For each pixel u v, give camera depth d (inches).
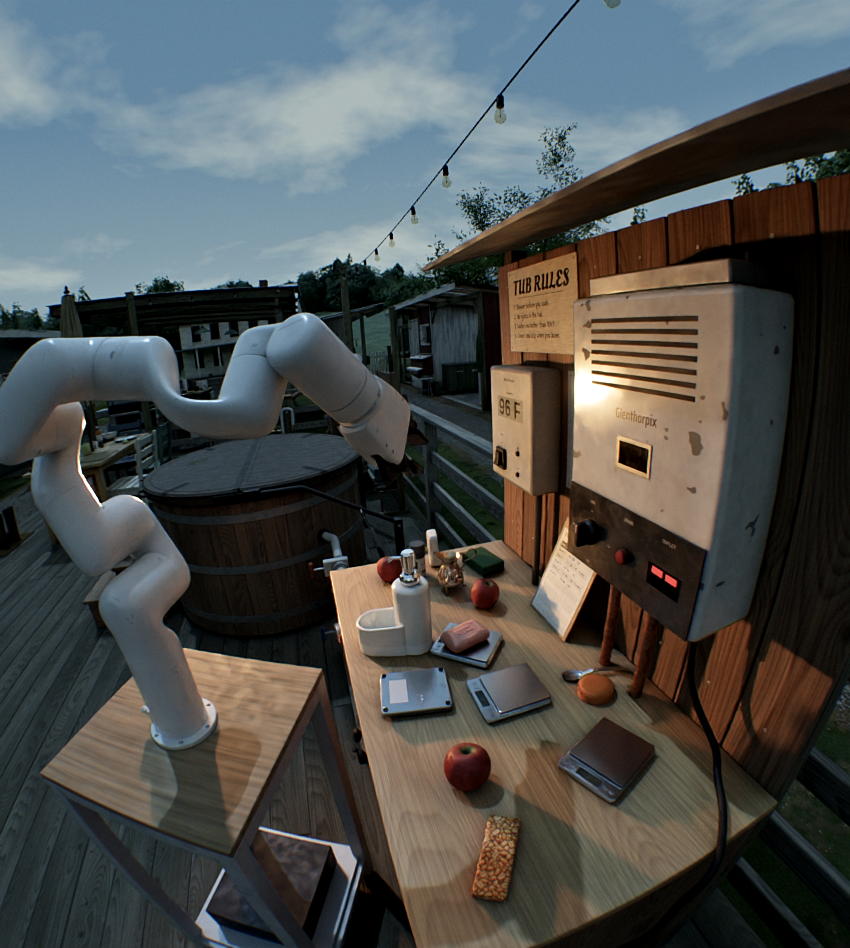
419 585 33.44
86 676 74.45
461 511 103.62
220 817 19.84
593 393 24.83
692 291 16.52
